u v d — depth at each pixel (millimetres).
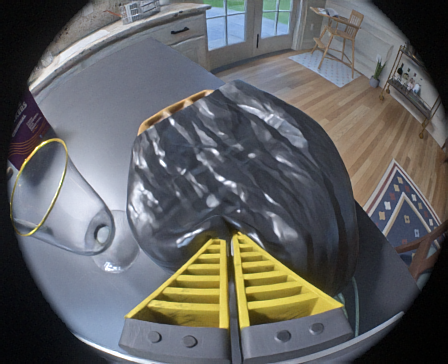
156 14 751
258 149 166
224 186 146
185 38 908
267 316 58
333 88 1884
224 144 170
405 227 1034
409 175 1282
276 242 114
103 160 298
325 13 1469
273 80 1898
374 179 1269
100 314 169
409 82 1502
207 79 411
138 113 357
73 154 309
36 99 540
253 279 72
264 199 136
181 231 125
